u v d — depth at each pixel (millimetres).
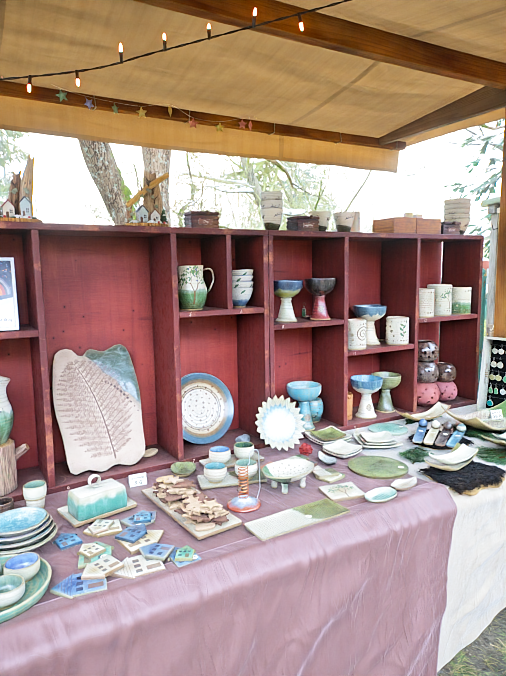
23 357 1616
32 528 1166
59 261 1625
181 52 1786
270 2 1563
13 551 1134
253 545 1175
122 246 1716
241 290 1751
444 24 1685
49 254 1608
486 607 1546
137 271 1749
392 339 2136
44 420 1460
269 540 1196
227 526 1264
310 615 1211
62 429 1577
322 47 1714
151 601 1026
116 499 1360
